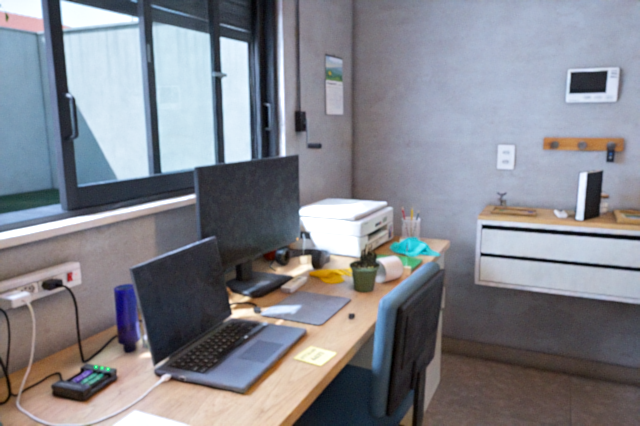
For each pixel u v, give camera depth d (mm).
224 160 1908
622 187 2434
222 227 1542
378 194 2939
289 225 1873
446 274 2854
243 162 1606
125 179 1485
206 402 1023
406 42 2734
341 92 2740
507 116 2590
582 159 2484
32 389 1077
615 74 2352
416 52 2722
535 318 2697
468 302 2829
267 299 1603
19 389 1077
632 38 2321
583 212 2265
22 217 1230
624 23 2324
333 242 2099
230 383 1063
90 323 1352
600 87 2384
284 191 1825
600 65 2389
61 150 1286
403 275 1838
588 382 2582
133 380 1111
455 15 2612
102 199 1410
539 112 2527
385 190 2918
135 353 1239
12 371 1163
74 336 1309
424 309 1366
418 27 2696
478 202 2718
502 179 2650
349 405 1515
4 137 9399
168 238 1602
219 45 1834
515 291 2716
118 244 1420
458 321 2870
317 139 2527
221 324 1362
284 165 1811
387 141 2866
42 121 10062
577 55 2420
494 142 2636
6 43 9314
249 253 1672
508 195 2651
